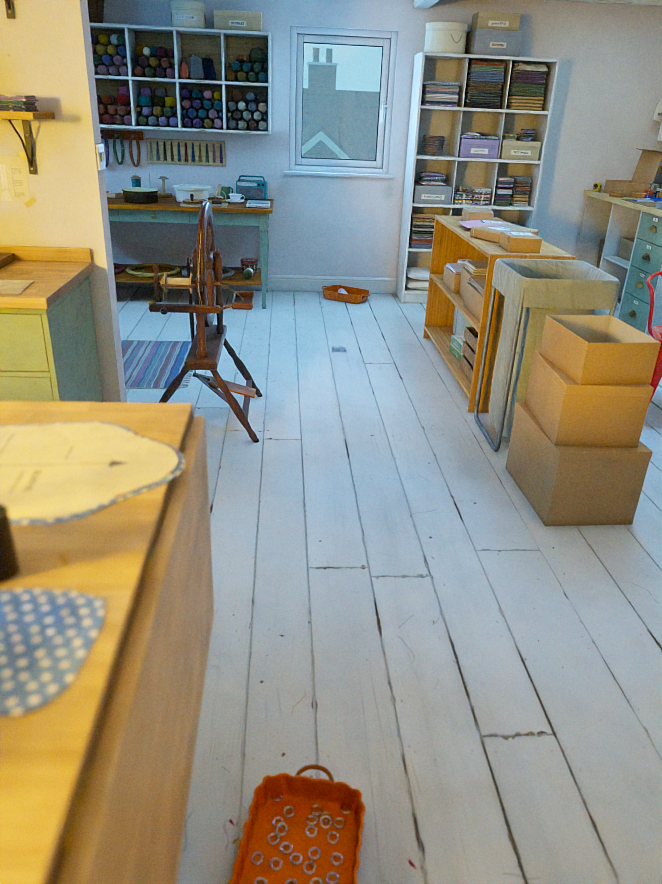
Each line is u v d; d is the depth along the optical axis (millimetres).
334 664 1930
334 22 5022
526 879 1407
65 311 2292
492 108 5060
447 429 3403
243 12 4757
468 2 5022
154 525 874
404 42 5107
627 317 4955
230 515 2608
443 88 4980
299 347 4474
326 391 3795
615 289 2849
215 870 1397
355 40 5126
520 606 2192
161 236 5602
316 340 4625
